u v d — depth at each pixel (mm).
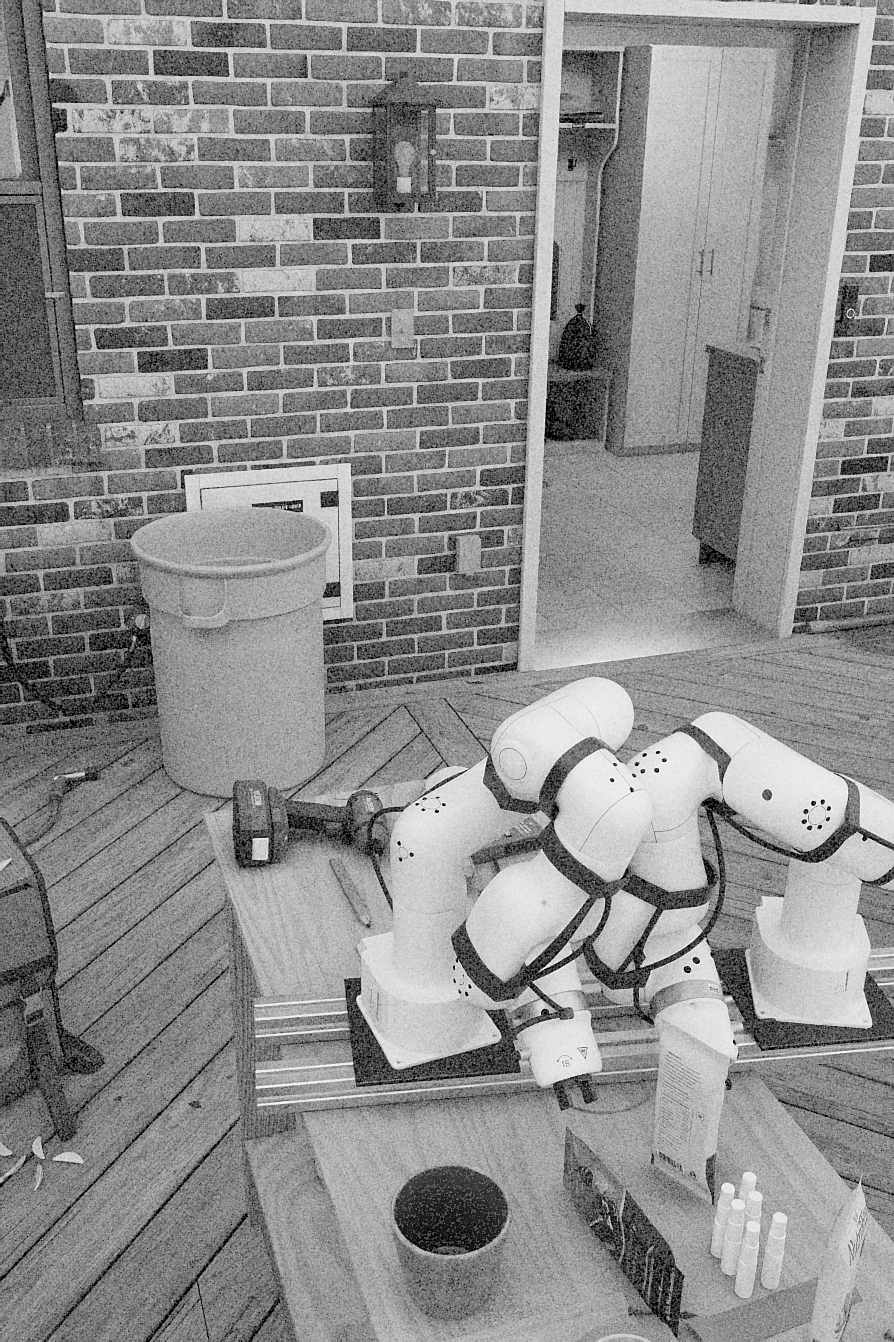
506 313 3893
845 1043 1411
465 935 1227
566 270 7136
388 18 3453
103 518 3739
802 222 4250
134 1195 2268
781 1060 1426
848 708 4159
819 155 4121
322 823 1838
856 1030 1422
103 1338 2005
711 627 4779
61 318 3508
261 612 3328
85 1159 2344
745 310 6969
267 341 3688
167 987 2802
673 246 6691
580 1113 1364
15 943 2329
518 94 3645
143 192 3427
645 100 6358
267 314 3658
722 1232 1179
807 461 4430
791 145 4236
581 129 6850
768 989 1450
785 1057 1426
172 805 3530
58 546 3728
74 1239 2178
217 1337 2009
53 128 3299
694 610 4953
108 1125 2423
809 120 4148
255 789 1841
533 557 4223
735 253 6824
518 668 4390
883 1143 2404
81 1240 2177
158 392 3645
